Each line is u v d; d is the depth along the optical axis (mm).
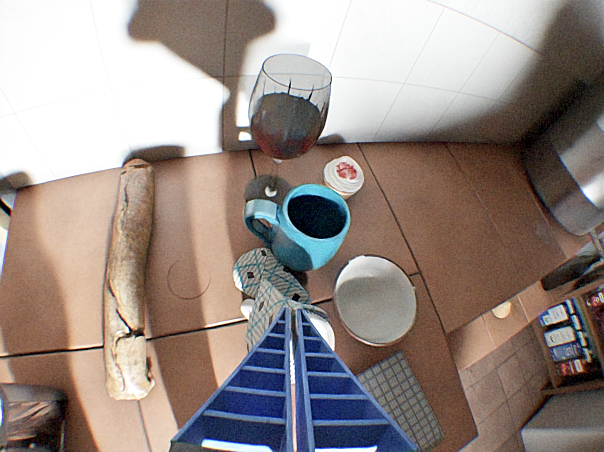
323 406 97
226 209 414
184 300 338
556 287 1015
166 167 427
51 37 196
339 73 385
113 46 243
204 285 353
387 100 462
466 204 541
